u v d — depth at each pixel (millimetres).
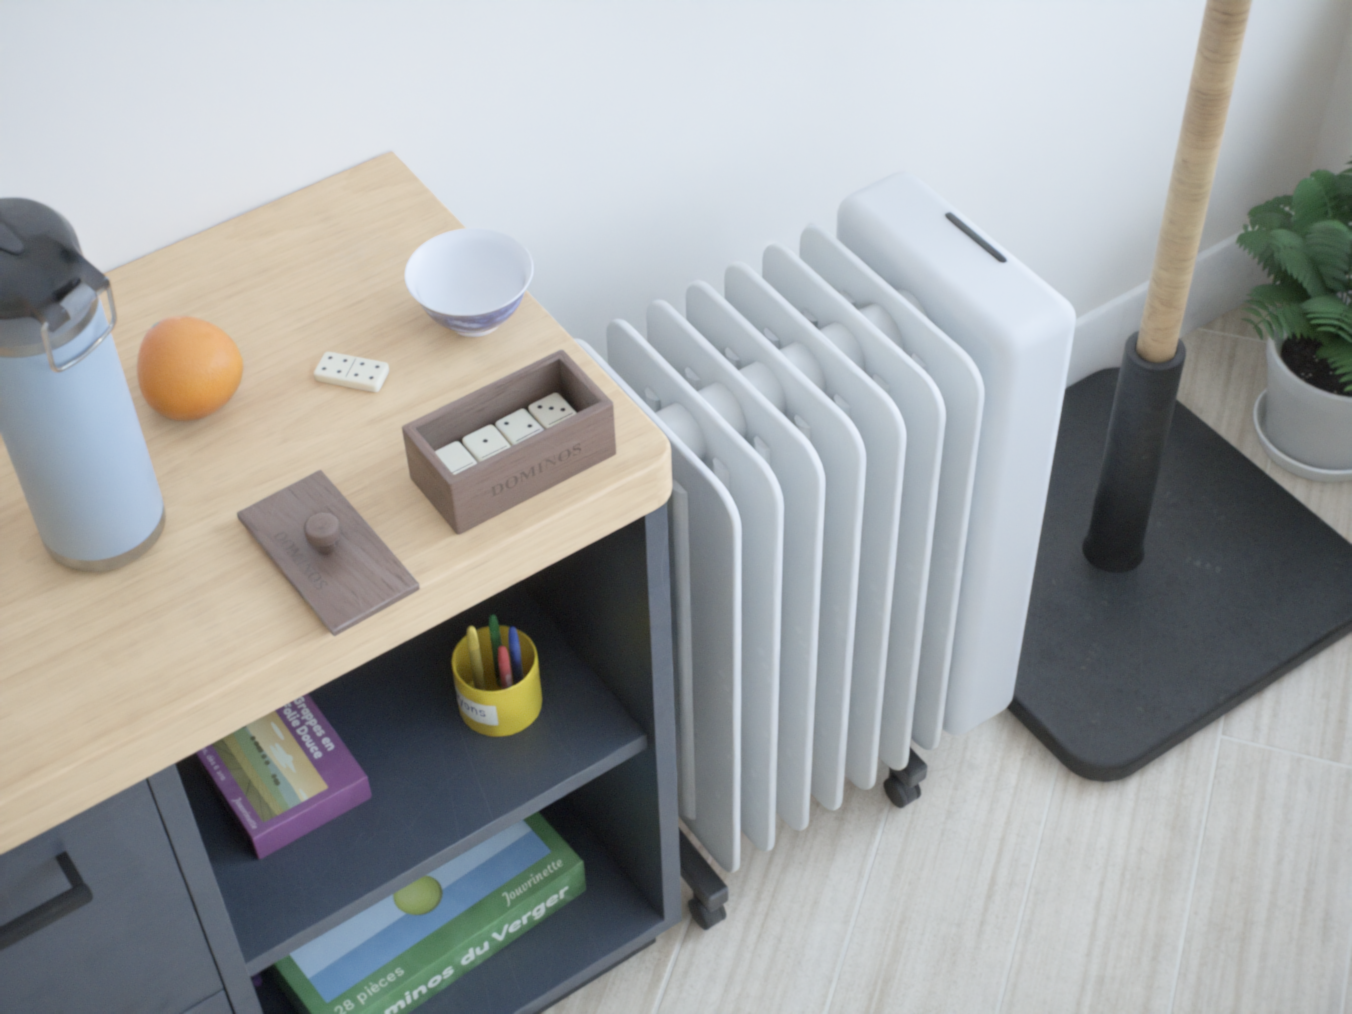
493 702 1634
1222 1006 1939
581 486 1376
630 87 1730
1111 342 2444
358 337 1475
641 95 1744
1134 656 2170
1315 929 1991
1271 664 2159
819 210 1982
